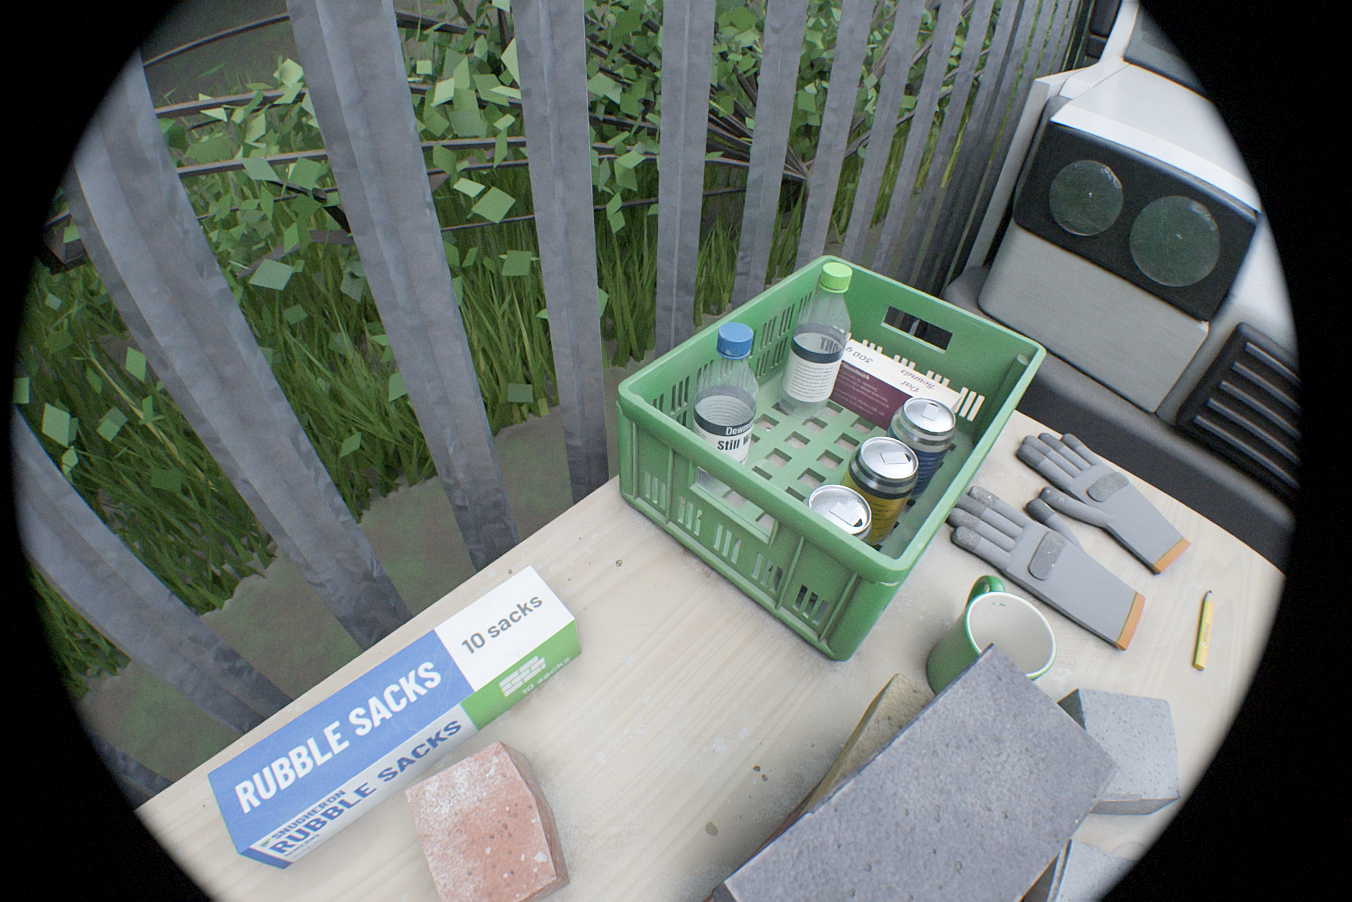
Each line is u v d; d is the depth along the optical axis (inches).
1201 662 19.32
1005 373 25.36
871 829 10.11
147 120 9.90
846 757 13.46
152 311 11.83
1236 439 27.85
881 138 32.76
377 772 15.34
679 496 22.06
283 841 13.92
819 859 9.76
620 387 21.01
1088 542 24.17
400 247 16.07
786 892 9.38
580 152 18.51
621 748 18.07
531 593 19.12
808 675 19.95
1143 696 18.87
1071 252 33.17
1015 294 37.35
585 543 23.88
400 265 16.23
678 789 17.19
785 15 21.58
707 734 18.45
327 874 14.79
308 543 18.68
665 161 21.84
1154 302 29.82
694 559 23.42
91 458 59.53
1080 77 37.64
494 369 72.31
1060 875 13.42
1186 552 23.63
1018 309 37.58
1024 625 18.25
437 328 18.32
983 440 19.34
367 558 21.04
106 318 82.94
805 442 28.34
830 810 10.39
